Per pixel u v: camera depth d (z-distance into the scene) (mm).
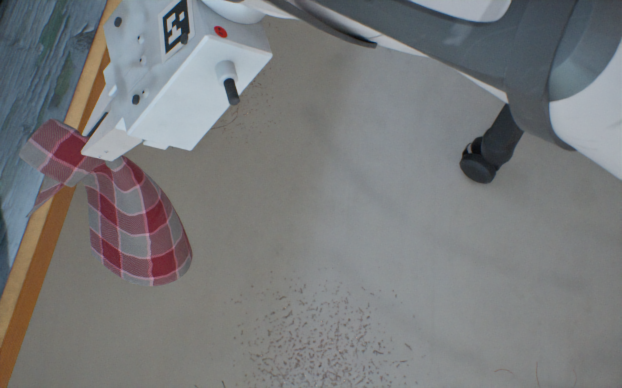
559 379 1738
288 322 1784
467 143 1895
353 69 1955
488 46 477
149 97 782
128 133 795
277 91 1942
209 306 1798
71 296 1811
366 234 1837
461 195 1859
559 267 1807
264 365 1759
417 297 1794
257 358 1763
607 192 1854
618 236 1824
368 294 1798
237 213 1858
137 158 1901
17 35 1078
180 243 956
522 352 1755
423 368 1750
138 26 807
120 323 1791
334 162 1888
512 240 1827
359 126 1912
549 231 1831
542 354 1753
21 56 1069
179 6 774
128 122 796
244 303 1798
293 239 1837
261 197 1867
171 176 1886
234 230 1846
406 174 1876
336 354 1762
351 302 1794
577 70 462
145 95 784
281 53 1971
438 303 1789
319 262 1821
